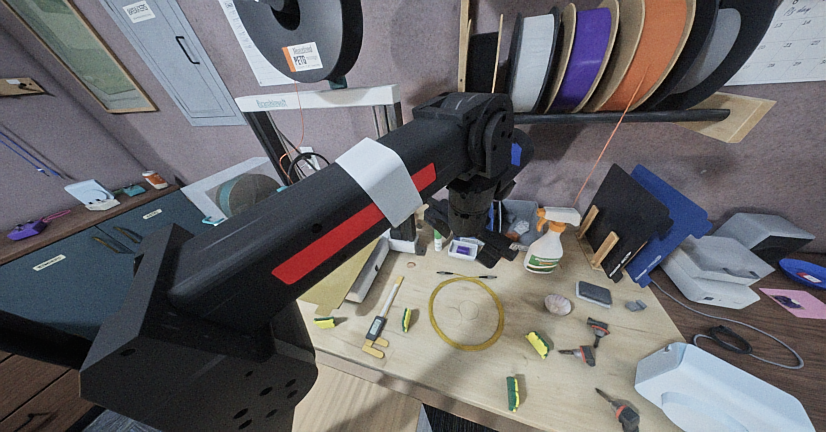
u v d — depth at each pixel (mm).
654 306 487
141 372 70
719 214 645
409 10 549
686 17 314
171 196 1341
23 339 1015
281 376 115
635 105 399
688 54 332
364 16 584
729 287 515
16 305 910
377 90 388
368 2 562
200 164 1265
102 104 1146
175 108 1023
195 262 93
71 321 1043
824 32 397
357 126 805
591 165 659
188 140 1152
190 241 108
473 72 429
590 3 457
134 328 67
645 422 341
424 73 630
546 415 357
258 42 348
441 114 154
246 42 720
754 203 602
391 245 675
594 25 350
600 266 578
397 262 664
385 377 903
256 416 116
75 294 1046
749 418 266
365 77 684
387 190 126
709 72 350
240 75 809
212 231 110
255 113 510
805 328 475
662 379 325
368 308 545
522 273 591
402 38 591
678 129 547
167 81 925
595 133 603
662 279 601
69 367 924
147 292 79
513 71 391
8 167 1054
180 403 84
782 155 522
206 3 679
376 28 593
